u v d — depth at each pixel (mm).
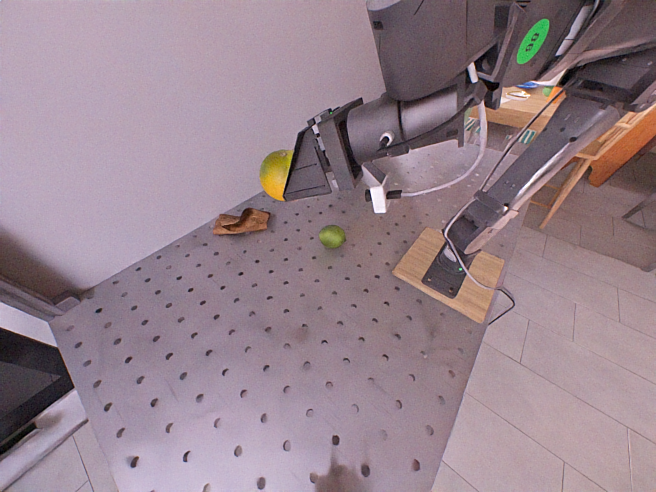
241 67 528
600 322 1223
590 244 1615
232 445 327
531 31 169
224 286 514
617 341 1155
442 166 878
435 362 402
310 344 423
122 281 519
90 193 429
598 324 1215
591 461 854
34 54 314
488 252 577
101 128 399
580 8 172
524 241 1636
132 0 357
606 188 2096
